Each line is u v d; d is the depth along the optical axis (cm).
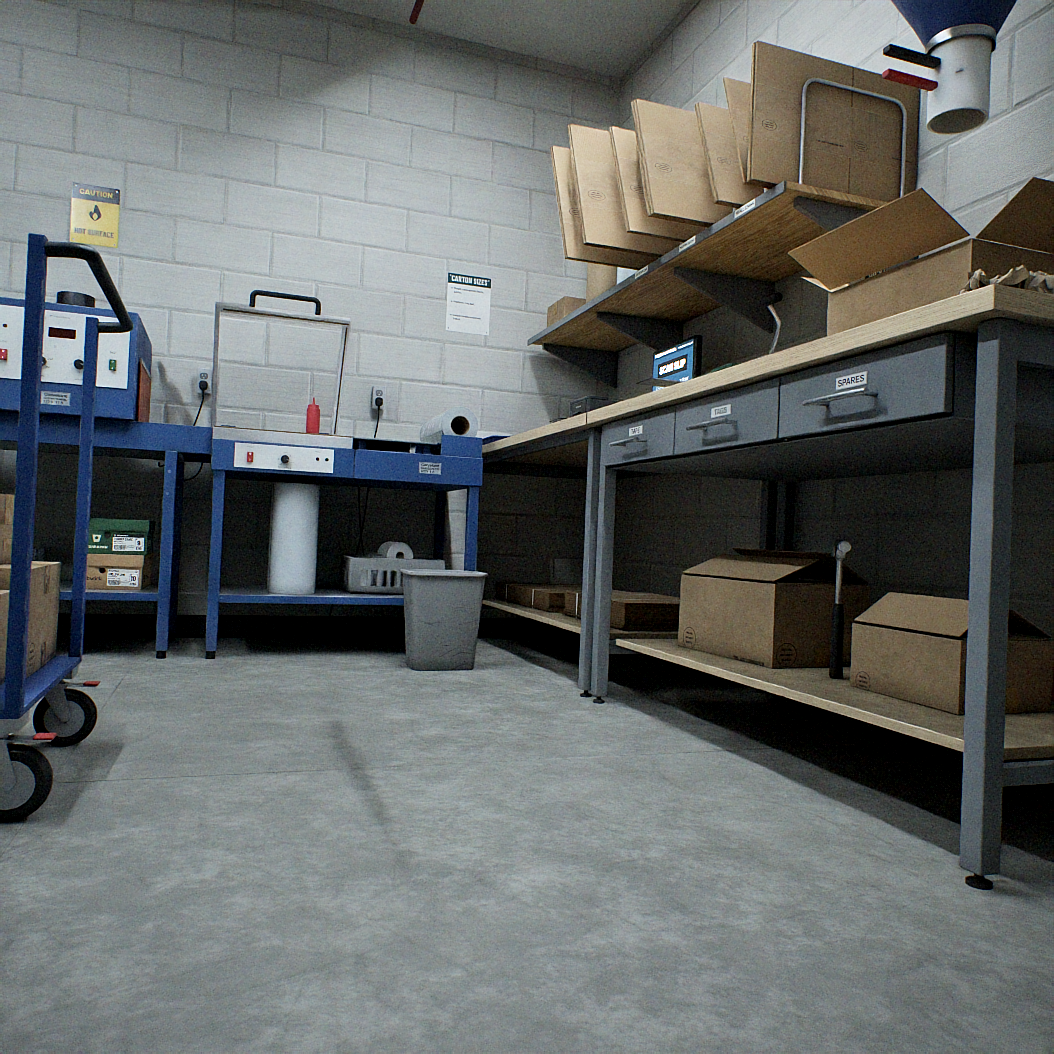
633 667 339.0
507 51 419.4
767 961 102.4
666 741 214.3
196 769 172.2
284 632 383.7
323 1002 89.4
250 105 379.5
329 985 92.8
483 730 217.7
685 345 329.8
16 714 134.6
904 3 178.1
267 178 381.9
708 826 150.8
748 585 220.5
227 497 376.1
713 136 248.9
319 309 351.5
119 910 108.5
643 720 238.5
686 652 235.3
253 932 104.1
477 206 414.3
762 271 292.6
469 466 344.9
